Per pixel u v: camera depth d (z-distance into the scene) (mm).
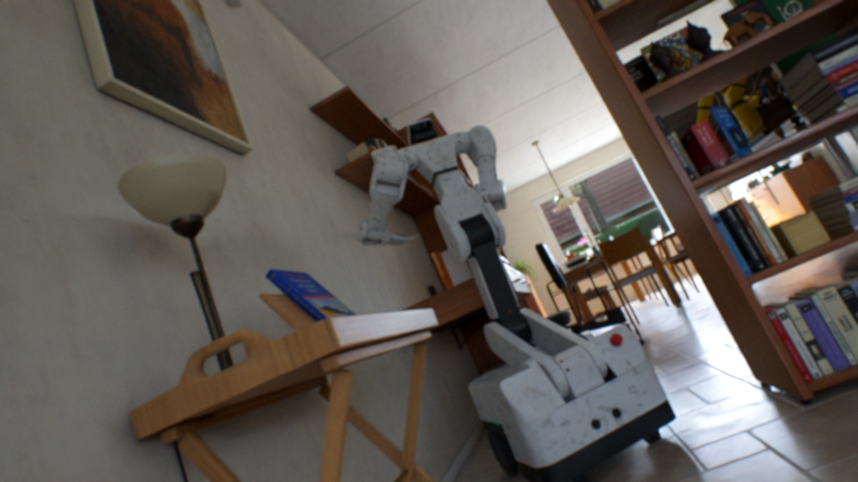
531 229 8553
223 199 1411
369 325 867
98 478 738
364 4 2920
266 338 763
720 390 1733
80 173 966
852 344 1294
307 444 1264
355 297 2009
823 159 5174
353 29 3087
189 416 782
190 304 1093
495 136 5876
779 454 1119
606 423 1456
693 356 2408
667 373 2305
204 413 852
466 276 2307
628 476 1358
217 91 1583
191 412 780
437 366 2642
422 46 3562
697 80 1543
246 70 1995
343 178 2553
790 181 5212
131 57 1225
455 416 2541
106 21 1194
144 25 1347
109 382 826
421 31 3391
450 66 3978
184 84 1409
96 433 766
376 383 1825
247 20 2270
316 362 797
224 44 1903
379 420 1710
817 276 3042
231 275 1286
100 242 937
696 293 5013
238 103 1787
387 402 1840
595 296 5376
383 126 3053
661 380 2225
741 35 1500
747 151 1499
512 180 8077
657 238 6708
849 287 1314
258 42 2278
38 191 861
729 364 2000
